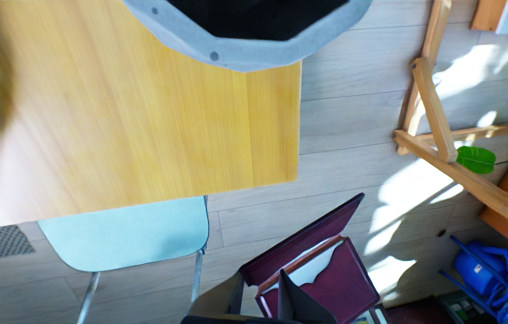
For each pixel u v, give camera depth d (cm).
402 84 114.8
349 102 114.1
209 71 26.2
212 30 17.9
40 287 131.2
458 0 101.6
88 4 21.8
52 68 23.5
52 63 23.3
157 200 32.5
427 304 214.2
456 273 206.8
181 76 26.0
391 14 99.2
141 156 29.2
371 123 121.7
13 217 29.9
